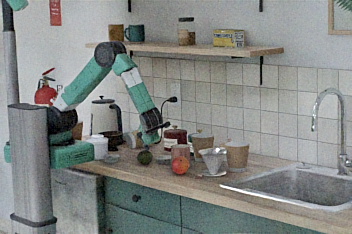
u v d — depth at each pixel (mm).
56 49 4407
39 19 4502
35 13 4526
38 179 2885
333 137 2988
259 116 3270
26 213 2945
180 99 3634
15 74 3017
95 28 4092
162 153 3398
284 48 3126
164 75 3702
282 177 3006
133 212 3136
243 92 3320
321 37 2978
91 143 3045
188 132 3628
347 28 2869
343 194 2847
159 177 2959
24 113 2852
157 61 3727
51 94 4323
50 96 4316
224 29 3226
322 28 2968
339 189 2860
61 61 4385
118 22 3934
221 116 3445
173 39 3632
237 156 2982
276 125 3204
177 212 2923
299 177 3001
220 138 3469
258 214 2545
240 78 3323
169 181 2891
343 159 2870
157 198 3004
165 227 2991
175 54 3636
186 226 2894
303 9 3025
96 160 3297
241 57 3123
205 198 2733
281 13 3113
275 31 3150
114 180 3205
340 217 2367
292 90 3114
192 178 2926
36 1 4500
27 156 2880
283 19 3109
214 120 3483
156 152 3423
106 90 4093
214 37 3246
